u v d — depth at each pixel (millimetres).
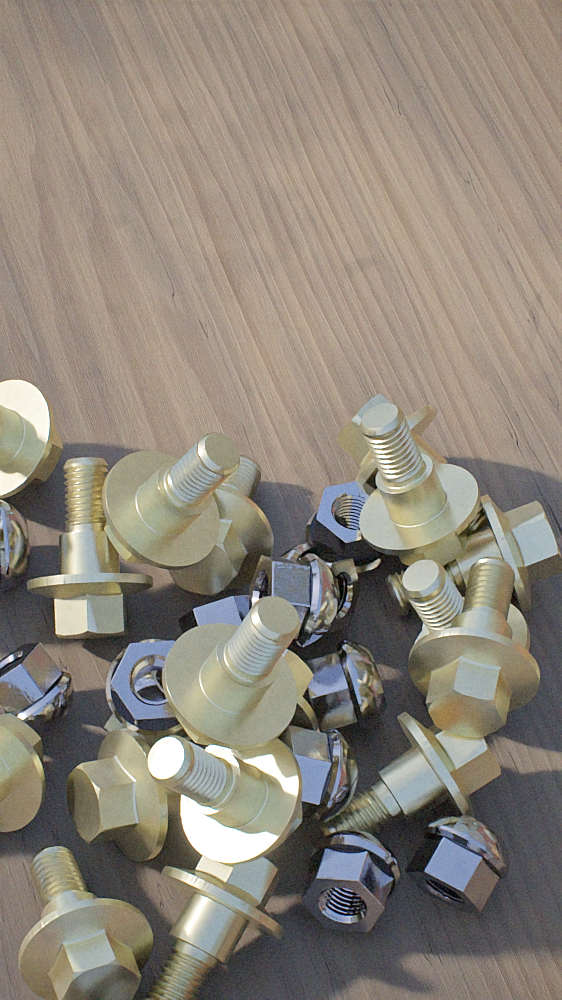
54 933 586
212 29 811
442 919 627
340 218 765
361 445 687
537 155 789
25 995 606
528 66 813
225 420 716
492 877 620
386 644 675
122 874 628
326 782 617
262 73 800
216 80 797
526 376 734
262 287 746
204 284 745
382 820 630
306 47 809
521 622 653
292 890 629
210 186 769
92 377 721
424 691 635
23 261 745
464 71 809
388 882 613
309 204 768
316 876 607
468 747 626
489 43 818
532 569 669
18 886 623
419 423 682
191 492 634
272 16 817
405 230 765
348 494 681
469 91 803
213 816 592
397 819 630
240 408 719
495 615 628
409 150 785
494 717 616
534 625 682
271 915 624
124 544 640
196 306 740
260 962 616
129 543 639
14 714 634
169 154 776
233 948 602
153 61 800
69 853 617
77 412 713
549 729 663
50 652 665
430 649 620
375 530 666
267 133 784
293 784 595
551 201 777
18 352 724
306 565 639
